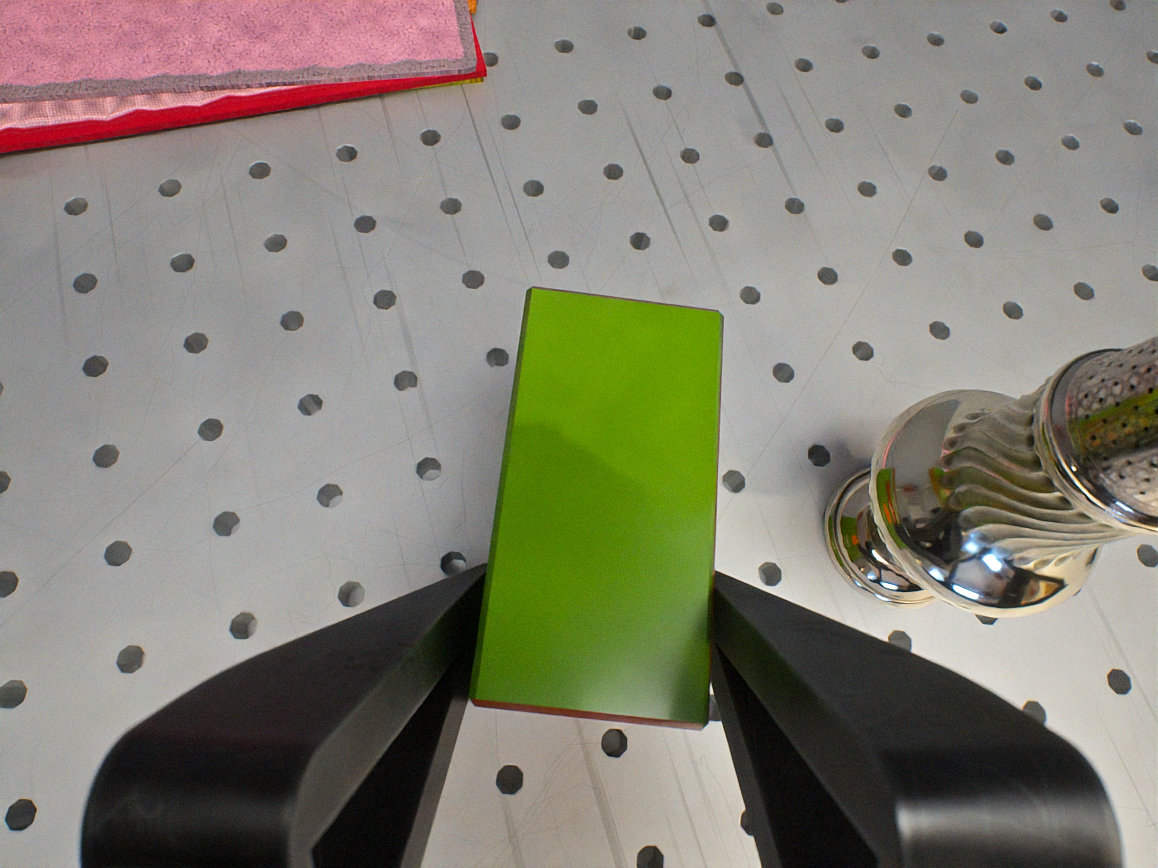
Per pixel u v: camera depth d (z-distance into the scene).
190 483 0.183
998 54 0.253
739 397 0.203
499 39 0.238
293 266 0.205
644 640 0.119
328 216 0.211
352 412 0.193
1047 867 0.064
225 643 0.172
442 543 0.183
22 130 0.206
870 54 0.253
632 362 0.135
